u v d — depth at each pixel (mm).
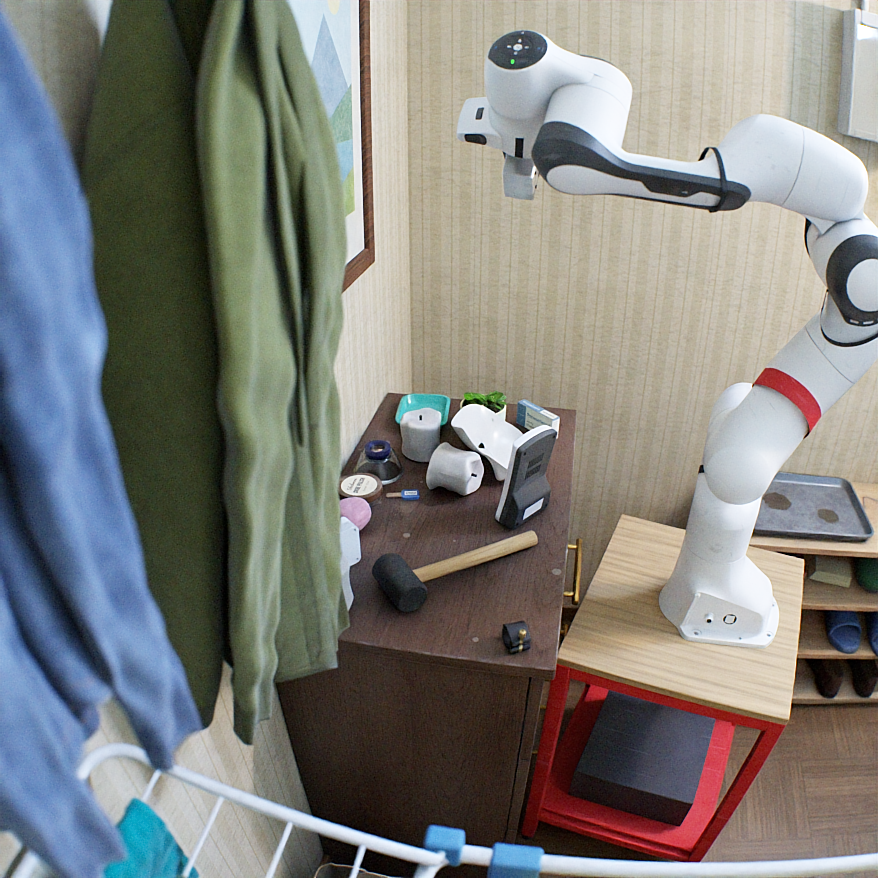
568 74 720
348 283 1097
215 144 380
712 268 1434
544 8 1239
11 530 276
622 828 1230
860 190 689
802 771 1439
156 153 411
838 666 1616
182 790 698
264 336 466
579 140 706
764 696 947
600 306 1535
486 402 1268
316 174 500
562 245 1486
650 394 1611
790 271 1393
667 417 1629
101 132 404
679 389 1588
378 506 1136
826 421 1539
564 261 1502
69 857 264
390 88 1261
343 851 1245
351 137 1049
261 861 937
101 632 313
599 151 709
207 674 598
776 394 873
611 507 1783
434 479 1150
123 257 437
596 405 1654
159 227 431
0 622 247
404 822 1123
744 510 994
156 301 451
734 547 1009
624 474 1728
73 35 415
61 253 264
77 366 287
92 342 295
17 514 282
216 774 788
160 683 351
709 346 1522
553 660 843
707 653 1039
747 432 881
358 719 980
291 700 992
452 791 1036
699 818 1228
